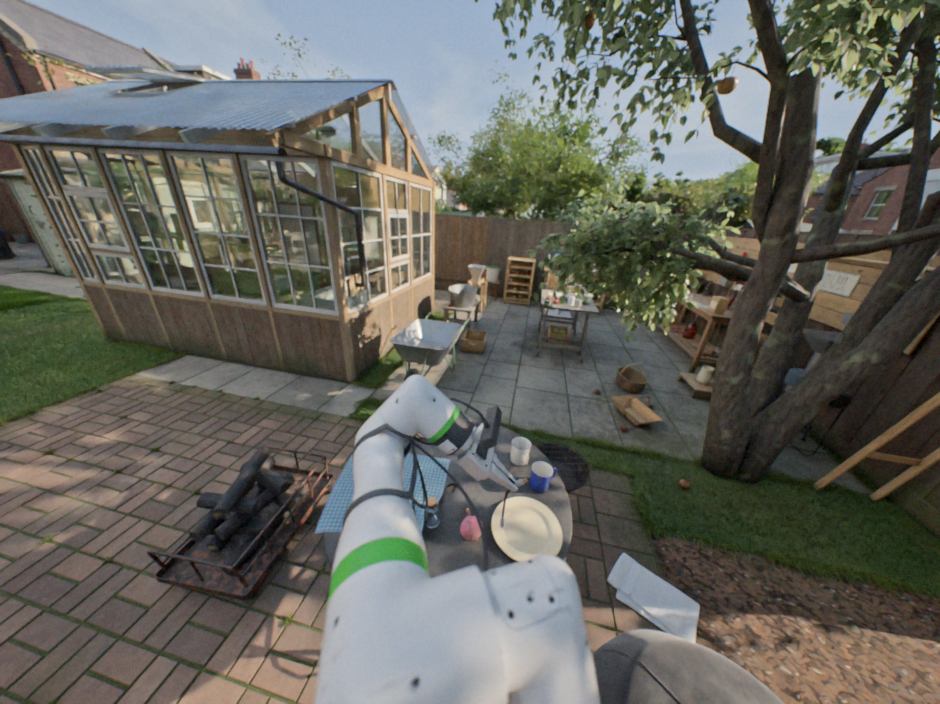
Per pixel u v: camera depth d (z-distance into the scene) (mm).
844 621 1574
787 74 1218
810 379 2059
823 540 1993
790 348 2255
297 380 3345
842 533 2047
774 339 2314
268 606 1468
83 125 2543
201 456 2284
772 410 2214
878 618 1597
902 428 1930
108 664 1253
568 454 1993
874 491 2411
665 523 2031
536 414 3059
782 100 1294
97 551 1642
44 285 5868
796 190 1513
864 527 2105
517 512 1069
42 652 1277
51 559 1591
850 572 1791
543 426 2888
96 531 1736
